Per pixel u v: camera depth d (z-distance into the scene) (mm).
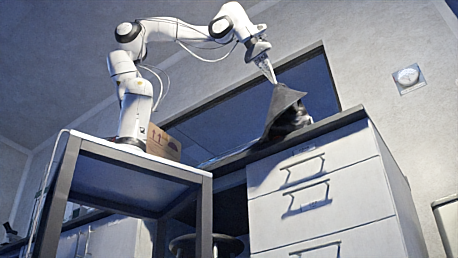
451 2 3135
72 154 911
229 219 1836
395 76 2019
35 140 4871
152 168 1038
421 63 1948
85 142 955
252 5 3213
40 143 4936
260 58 1487
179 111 3200
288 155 1277
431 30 2004
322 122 1199
